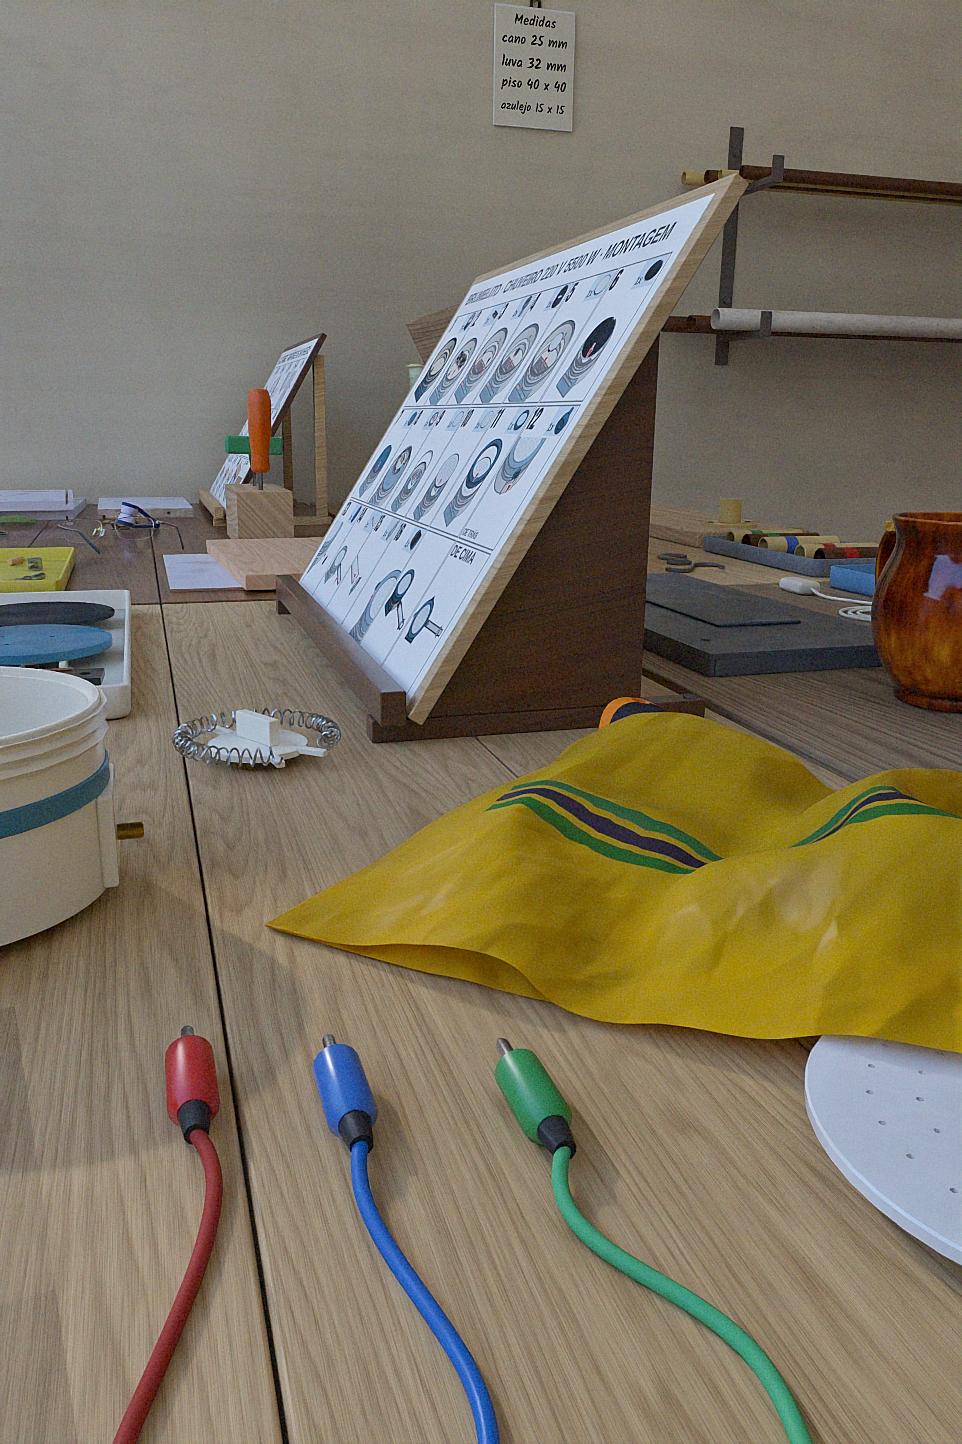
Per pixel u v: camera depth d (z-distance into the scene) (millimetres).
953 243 2453
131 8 1897
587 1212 235
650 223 608
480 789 502
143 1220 231
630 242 622
